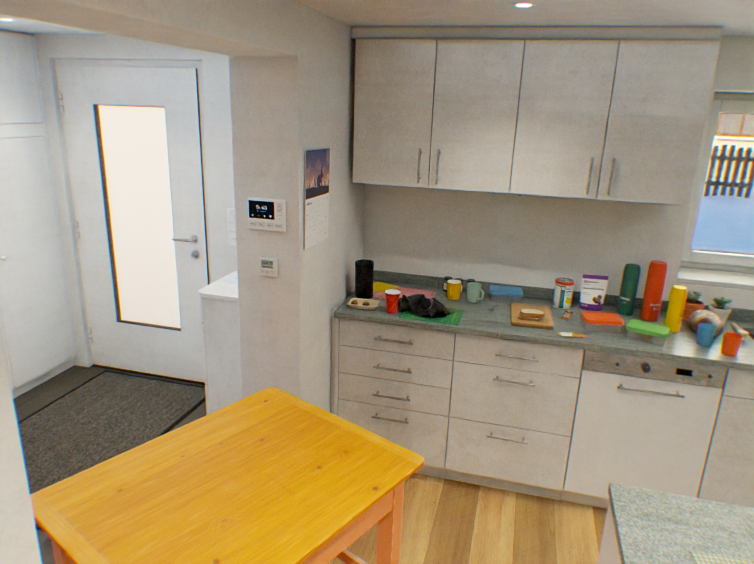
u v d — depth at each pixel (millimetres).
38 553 1213
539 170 2730
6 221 3569
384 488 1852
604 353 2646
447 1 2052
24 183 3666
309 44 2322
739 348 2628
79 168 3843
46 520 1664
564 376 2728
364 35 2786
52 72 3680
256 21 1876
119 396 3865
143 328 4080
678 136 2538
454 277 3353
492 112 2712
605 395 2701
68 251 4035
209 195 3622
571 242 3125
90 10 1219
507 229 3195
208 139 3514
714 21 2289
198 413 3700
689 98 2486
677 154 2559
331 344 3031
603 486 2833
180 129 3568
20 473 1144
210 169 3568
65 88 3699
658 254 3027
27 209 3710
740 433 2587
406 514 2846
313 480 1880
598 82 2560
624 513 1517
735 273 3157
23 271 3732
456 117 2761
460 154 2805
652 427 2685
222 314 2972
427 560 2560
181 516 1698
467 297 3133
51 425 3499
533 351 2732
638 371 2629
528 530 2764
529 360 2706
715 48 2411
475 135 2761
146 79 3533
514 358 2722
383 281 3453
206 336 3038
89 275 4073
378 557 2119
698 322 2759
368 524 1912
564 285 3033
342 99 2787
